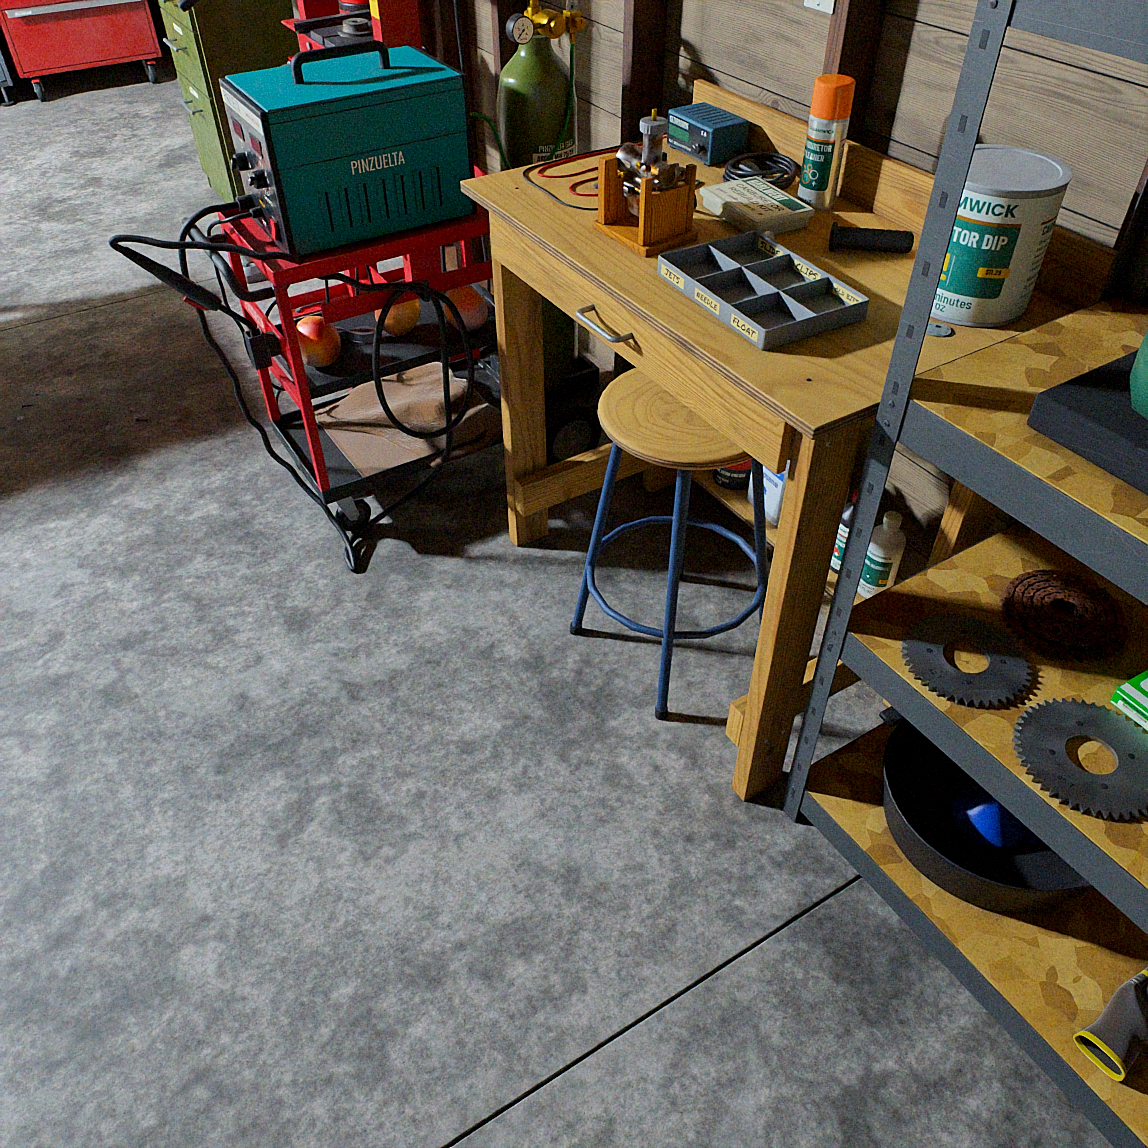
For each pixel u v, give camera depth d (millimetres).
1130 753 1260
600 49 2344
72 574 2280
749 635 2120
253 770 1866
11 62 4841
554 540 2358
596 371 2565
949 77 1578
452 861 1719
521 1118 1412
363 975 1569
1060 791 1218
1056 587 1466
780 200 1629
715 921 1633
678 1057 1472
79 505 2471
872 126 1743
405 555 2322
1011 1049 1478
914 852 1562
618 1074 1455
